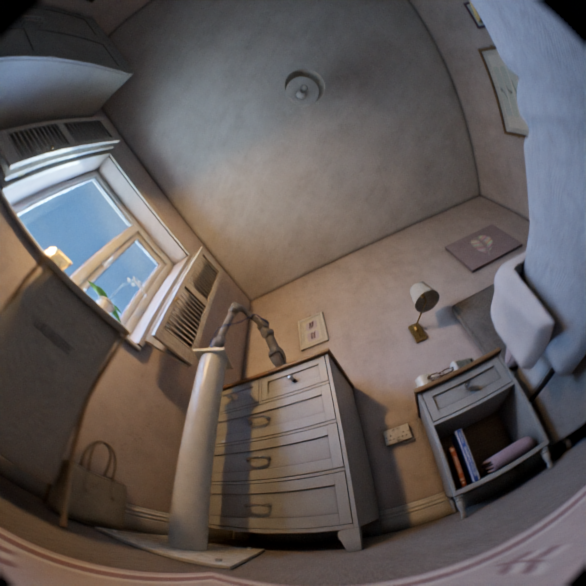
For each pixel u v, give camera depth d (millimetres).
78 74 507
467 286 1451
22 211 722
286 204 2166
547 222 291
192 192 2013
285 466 845
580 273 235
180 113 1510
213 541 778
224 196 2073
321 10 911
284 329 2201
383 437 1112
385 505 836
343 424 889
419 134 1688
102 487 470
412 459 943
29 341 365
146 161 1745
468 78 1040
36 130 558
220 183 1988
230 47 1153
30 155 530
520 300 443
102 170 1393
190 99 1439
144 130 1546
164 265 1951
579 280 245
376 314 1762
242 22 982
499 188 1639
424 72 1250
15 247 578
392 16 869
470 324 1185
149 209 1696
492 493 576
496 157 1428
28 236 641
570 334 309
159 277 1804
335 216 2263
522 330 470
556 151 172
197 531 505
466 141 1658
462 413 702
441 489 752
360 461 887
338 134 1743
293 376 1181
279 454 899
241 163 1884
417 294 1297
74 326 516
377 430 1159
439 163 1859
